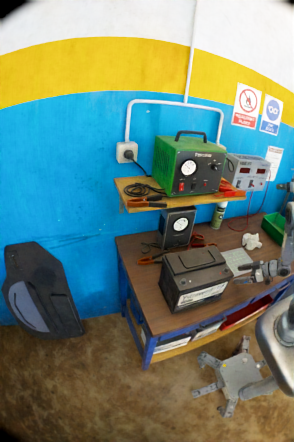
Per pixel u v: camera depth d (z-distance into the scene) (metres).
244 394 0.833
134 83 0.693
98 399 0.987
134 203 0.743
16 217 0.837
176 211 0.975
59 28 0.393
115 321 1.576
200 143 0.807
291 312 0.479
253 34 0.607
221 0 0.429
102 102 0.701
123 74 0.651
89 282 1.296
